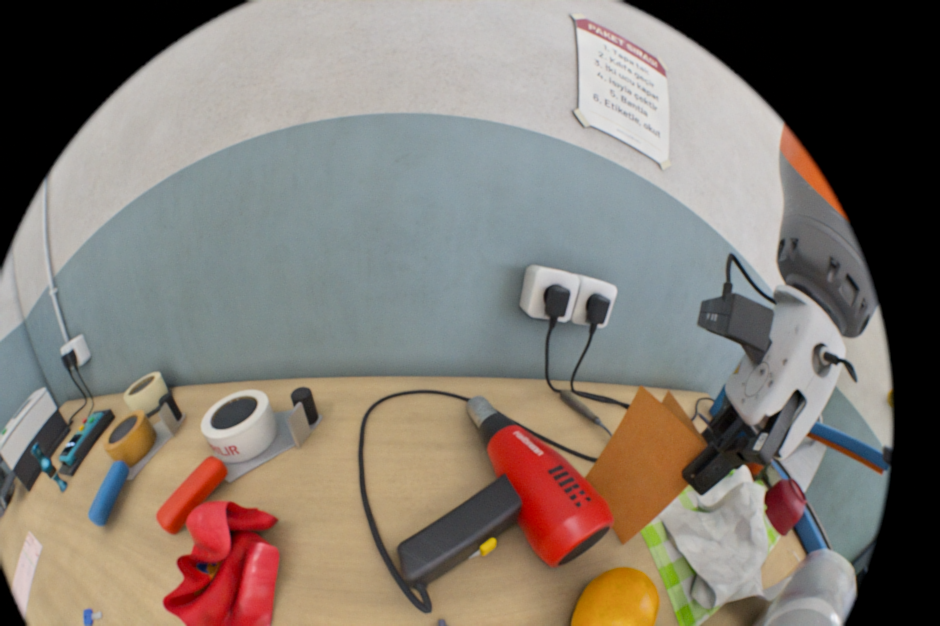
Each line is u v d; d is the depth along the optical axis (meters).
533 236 0.329
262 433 0.298
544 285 0.346
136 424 0.250
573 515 0.183
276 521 0.228
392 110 0.191
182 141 0.122
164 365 0.392
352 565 0.212
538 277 0.338
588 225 0.310
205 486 0.220
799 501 0.139
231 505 0.172
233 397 0.318
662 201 0.254
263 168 0.216
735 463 0.106
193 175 0.179
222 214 0.245
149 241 0.220
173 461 0.271
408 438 0.351
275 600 0.172
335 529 0.240
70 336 0.233
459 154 0.245
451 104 0.188
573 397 0.421
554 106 0.175
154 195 0.166
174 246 0.249
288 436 0.334
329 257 0.332
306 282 0.352
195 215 0.229
